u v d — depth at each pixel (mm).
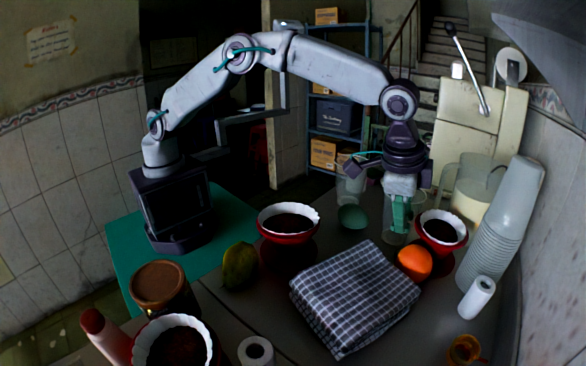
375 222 580
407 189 309
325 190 2474
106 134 1137
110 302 1199
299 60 306
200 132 4088
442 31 2873
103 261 1288
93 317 218
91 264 1217
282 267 456
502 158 494
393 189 322
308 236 422
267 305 383
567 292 119
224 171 2956
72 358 224
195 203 643
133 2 945
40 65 684
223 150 749
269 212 496
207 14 3775
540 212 283
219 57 357
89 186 1129
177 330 259
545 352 105
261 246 509
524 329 183
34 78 683
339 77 292
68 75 842
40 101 757
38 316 871
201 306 376
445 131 597
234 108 4613
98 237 1236
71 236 1081
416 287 325
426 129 2092
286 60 317
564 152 213
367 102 293
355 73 276
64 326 930
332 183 2604
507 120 449
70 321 978
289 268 453
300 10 1937
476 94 490
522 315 211
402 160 300
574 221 152
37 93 728
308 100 2370
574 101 146
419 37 2518
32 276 857
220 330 335
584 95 126
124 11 933
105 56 970
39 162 842
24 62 596
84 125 1014
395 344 295
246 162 2907
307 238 423
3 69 498
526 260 285
